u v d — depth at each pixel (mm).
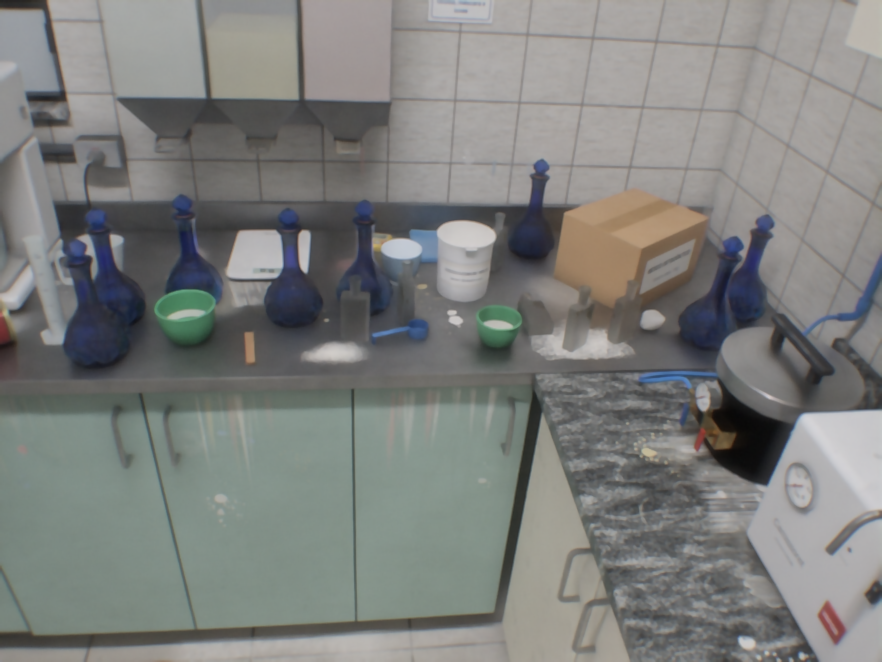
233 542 1492
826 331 1372
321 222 1705
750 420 1034
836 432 823
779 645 848
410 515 1506
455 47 1529
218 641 1738
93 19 1411
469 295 1473
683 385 1283
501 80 1581
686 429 1181
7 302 1314
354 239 1688
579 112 1643
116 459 1328
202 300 1324
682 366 1333
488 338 1320
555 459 1255
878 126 1219
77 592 1530
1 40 1482
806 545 837
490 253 1450
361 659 1725
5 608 1536
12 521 1389
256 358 1272
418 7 1474
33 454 1298
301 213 1686
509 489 1496
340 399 1307
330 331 1358
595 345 1373
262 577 1567
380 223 1725
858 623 745
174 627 1636
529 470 2295
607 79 1606
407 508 1493
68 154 1535
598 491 1050
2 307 1216
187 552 1494
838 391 999
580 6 1509
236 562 1529
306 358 1281
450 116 1614
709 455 1130
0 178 1363
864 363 1255
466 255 1416
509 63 1562
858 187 1274
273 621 1663
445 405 1344
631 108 1651
